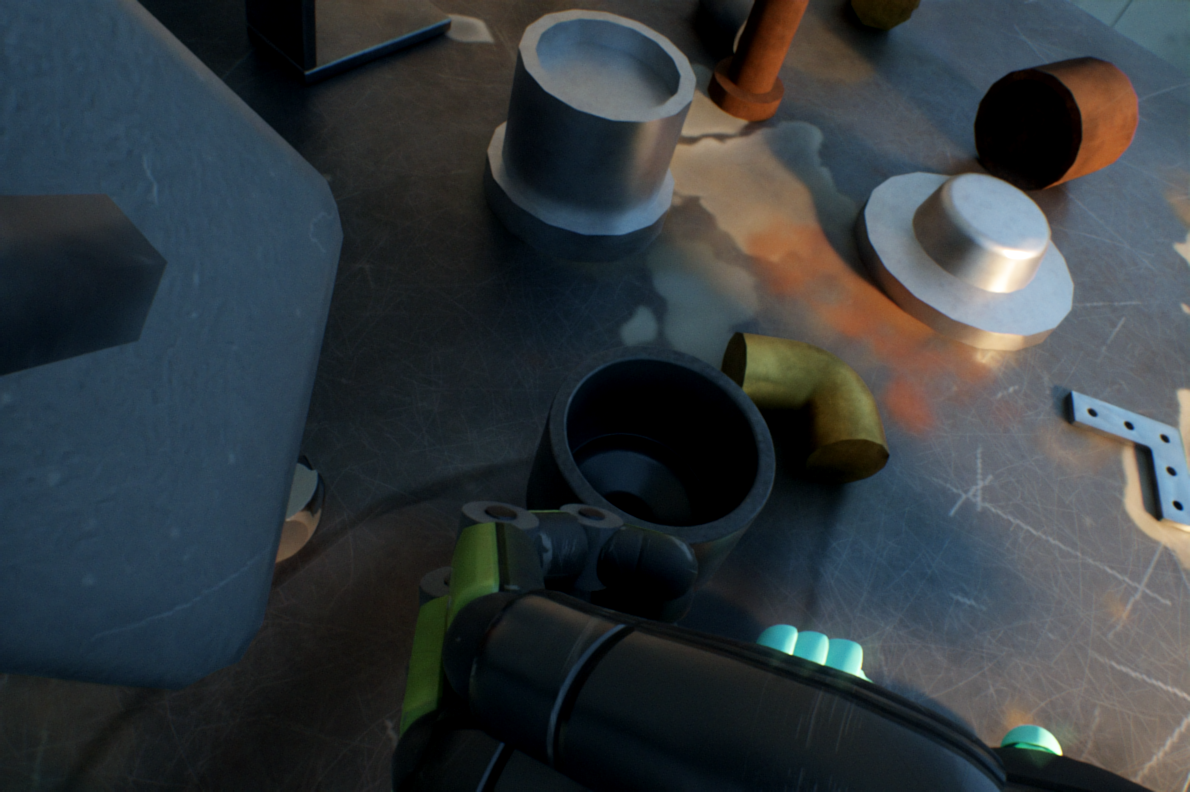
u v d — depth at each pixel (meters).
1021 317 0.451
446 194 0.432
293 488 0.299
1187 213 0.575
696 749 0.097
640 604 0.178
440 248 0.410
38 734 0.260
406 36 0.487
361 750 0.278
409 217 0.417
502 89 0.490
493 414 0.362
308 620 0.298
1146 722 0.345
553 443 0.261
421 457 0.343
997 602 0.363
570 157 0.387
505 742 0.111
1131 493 0.415
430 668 0.138
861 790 0.090
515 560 0.134
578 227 0.412
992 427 0.420
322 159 0.427
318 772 0.272
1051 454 0.419
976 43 0.645
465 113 0.471
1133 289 0.511
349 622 0.300
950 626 0.351
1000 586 0.368
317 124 0.440
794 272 0.454
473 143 0.458
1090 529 0.397
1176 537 0.406
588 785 0.104
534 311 0.400
